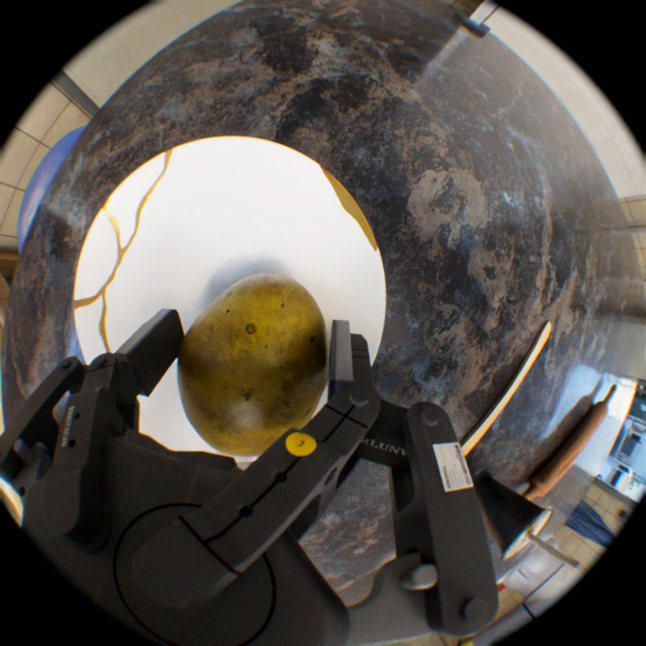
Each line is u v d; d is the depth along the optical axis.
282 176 0.136
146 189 0.122
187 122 0.135
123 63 0.299
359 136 0.155
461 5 0.234
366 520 0.196
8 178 0.206
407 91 0.154
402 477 0.062
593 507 0.751
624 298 0.253
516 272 0.188
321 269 0.152
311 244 0.149
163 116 0.130
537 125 0.179
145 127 0.129
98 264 0.123
